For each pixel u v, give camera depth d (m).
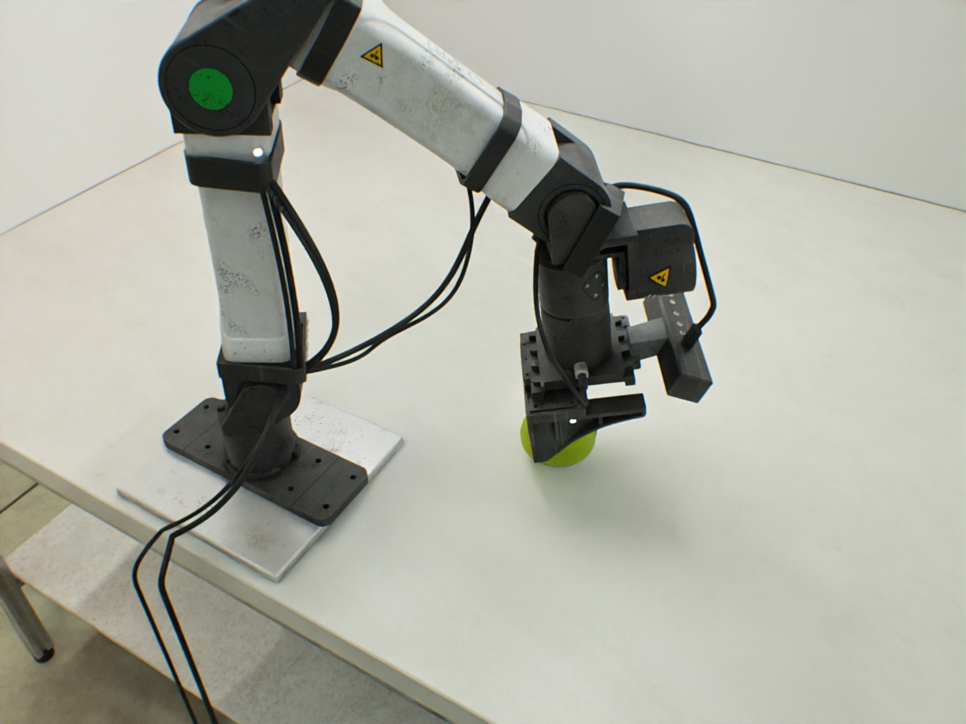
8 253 1.061
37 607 1.465
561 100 1.413
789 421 0.851
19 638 1.351
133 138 1.228
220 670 1.137
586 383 0.674
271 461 0.744
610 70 1.338
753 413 0.859
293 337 0.633
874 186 1.230
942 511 0.763
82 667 1.380
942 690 0.629
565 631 0.663
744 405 0.868
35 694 1.343
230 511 0.736
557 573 0.705
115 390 0.869
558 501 0.765
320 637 0.677
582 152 0.605
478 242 1.100
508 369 0.905
